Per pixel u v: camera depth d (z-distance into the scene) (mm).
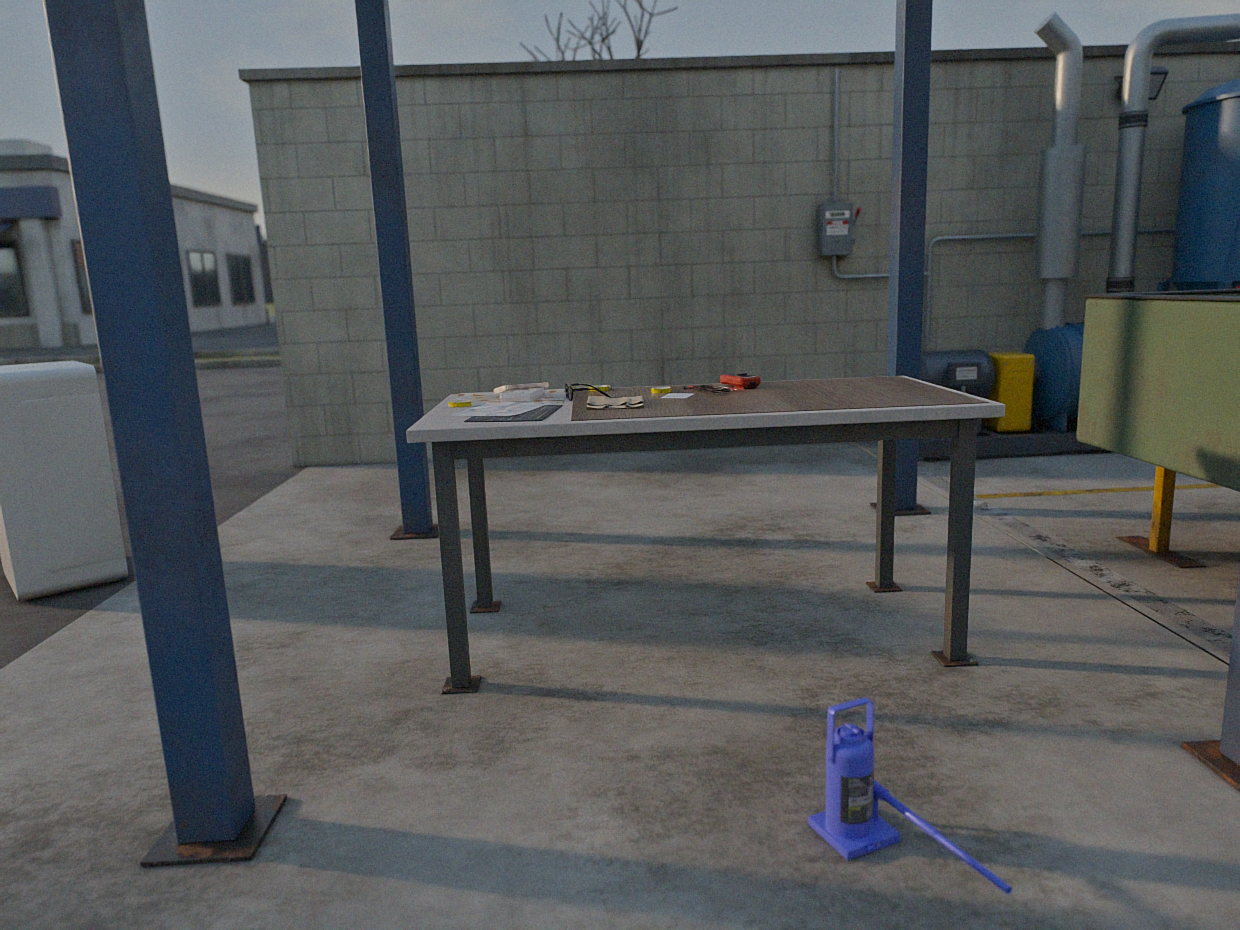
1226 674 2409
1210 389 2841
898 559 3475
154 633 1714
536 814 1887
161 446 1641
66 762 2174
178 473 1653
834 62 5404
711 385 2847
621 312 5683
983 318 5799
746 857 1721
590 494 4739
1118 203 5247
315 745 2210
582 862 1725
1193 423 2929
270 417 8215
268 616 3112
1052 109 5549
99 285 1577
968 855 1559
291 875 1719
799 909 1575
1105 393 3420
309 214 5473
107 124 1524
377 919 1589
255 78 5273
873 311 5756
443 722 2303
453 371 5711
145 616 1706
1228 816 1794
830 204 5493
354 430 5760
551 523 4190
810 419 2330
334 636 2908
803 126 5501
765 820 1836
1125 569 3266
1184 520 3857
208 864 1762
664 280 5654
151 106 1597
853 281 5711
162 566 1688
